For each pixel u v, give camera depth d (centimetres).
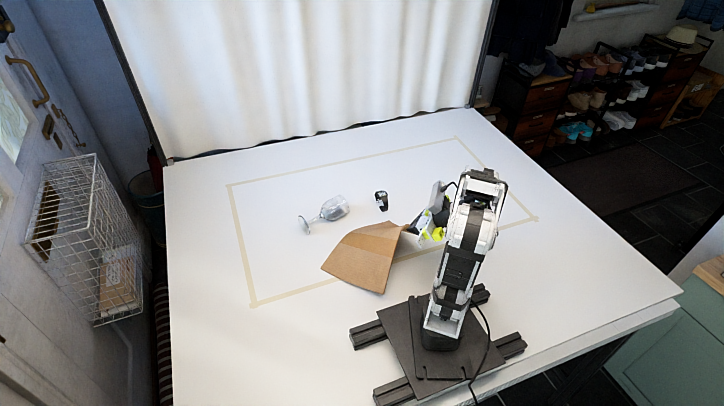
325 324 101.3
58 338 111.8
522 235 126.2
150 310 203.1
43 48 156.4
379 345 97.7
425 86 172.6
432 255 119.0
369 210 132.3
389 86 163.1
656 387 160.4
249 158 150.9
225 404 86.7
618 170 301.5
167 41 122.9
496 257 119.3
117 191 202.6
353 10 139.0
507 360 96.0
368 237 111.8
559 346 99.4
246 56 134.8
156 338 192.6
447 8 149.9
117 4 112.8
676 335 146.9
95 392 122.0
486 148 160.8
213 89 137.2
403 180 144.3
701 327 137.1
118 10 113.9
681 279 169.7
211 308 103.7
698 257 161.2
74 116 169.8
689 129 348.6
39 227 113.5
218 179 141.4
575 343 100.2
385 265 105.1
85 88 180.4
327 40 141.6
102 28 168.6
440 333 87.2
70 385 108.9
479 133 168.7
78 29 165.6
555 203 137.8
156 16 117.3
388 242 106.1
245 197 135.0
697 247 160.6
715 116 366.6
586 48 293.1
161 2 116.2
